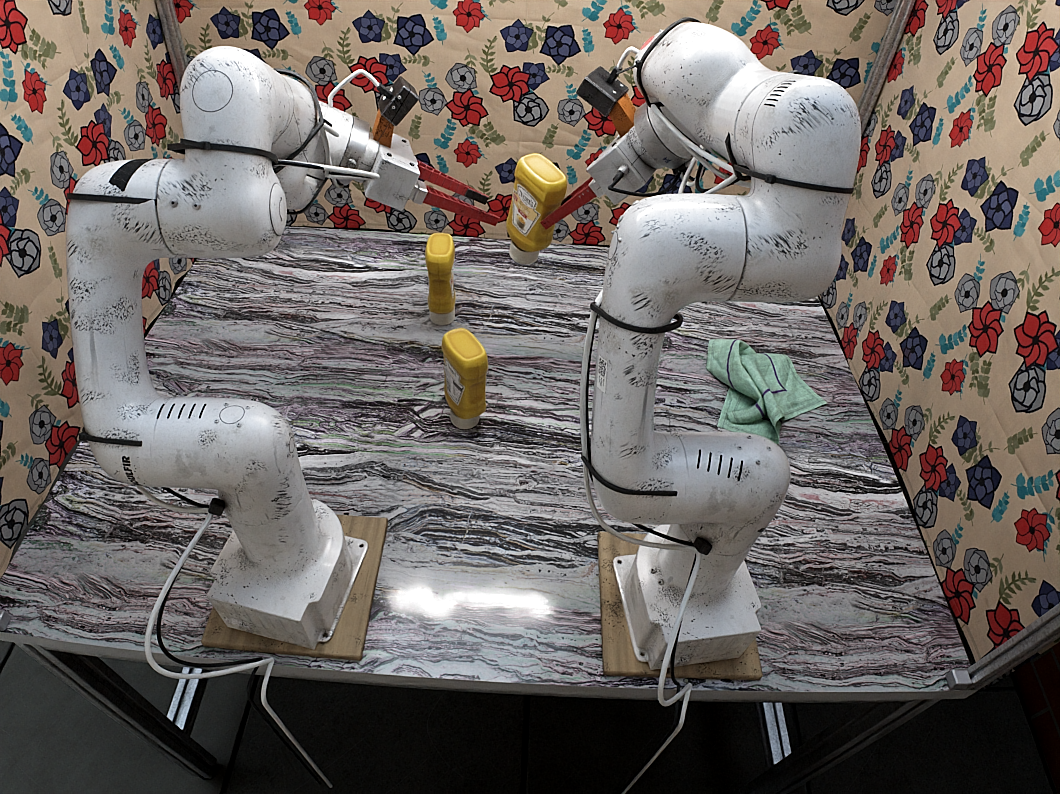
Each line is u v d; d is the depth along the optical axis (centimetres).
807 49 98.0
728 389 101.0
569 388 98.8
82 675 79.3
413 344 103.2
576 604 74.6
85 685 80.9
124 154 90.6
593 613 74.0
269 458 53.3
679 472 52.4
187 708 110.7
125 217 47.1
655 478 51.8
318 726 130.7
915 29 90.8
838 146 42.0
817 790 127.7
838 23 94.6
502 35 98.3
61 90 75.2
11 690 128.2
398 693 136.9
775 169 43.6
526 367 101.3
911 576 79.7
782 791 111.6
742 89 47.8
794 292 47.1
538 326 108.3
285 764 124.9
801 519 84.9
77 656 79.5
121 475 52.1
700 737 134.5
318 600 63.7
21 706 126.3
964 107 79.5
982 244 75.7
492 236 125.1
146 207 47.0
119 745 123.7
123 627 68.2
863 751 133.5
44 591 70.0
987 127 74.6
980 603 71.9
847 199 44.2
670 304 46.2
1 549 70.7
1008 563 67.9
